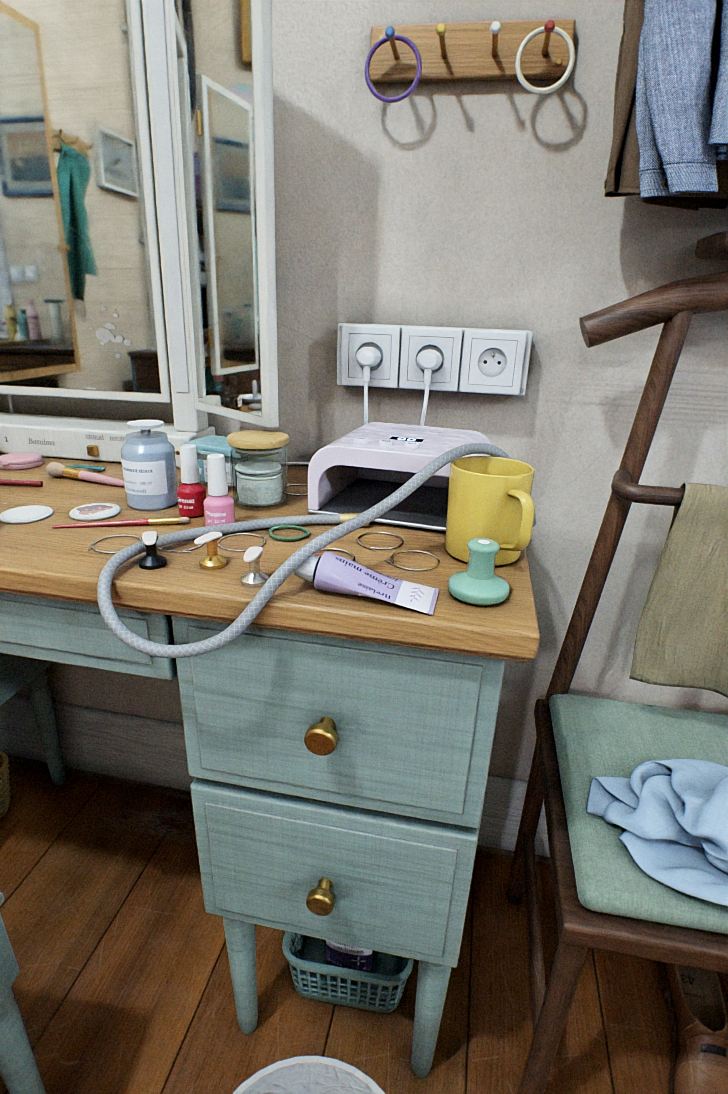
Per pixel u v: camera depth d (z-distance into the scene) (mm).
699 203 679
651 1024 863
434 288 821
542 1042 658
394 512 693
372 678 518
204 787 618
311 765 570
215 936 974
